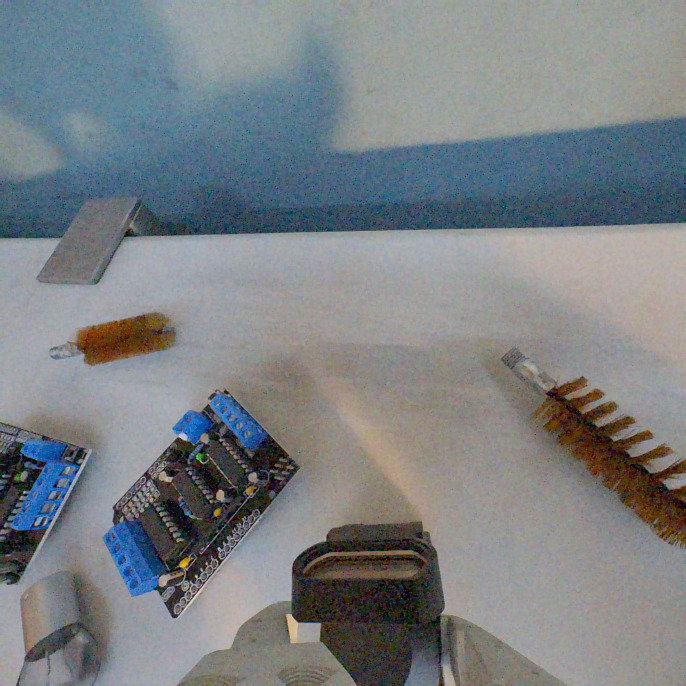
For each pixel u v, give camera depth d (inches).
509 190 10.21
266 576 4.86
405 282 6.45
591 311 5.39
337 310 6.54
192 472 5.09
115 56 8.80
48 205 15.43
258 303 7.09
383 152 9.83
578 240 5.97
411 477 4.97
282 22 7.43
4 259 10.12
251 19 7.50
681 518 3.56
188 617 4.88
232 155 10.92
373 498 4.97
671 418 4.54
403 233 7.05
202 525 4.93
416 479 4.94
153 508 4.90
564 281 5.71
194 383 6.60
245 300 7.21
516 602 4.11
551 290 5.70
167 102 9.66
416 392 5.50
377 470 5.13
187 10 7.59
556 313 5.51
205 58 8.40
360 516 4.91
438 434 5.14
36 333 8.35
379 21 7.10
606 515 4.26
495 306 5.81
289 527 5.07
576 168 9.22
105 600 5.25
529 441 4.81
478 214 11.28
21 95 10.44
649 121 7.92
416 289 6.33
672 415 4.55
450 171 9.99
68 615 4.87
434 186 10.58
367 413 5.54
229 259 7.86
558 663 3.82
